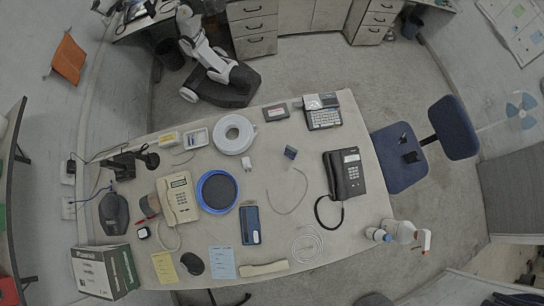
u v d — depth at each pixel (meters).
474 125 1.550
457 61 1.551
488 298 0.553
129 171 0.734
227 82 1.429
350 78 1.759
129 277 0.578
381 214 0.715
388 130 1.118
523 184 0.842
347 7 1.557
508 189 1.034
